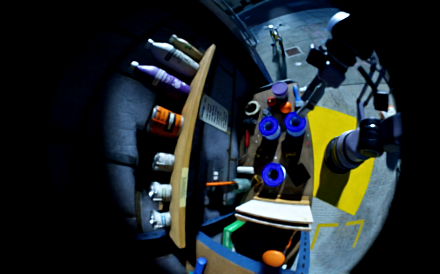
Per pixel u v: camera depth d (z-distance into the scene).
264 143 0.567
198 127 0.448
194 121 0.243
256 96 0.674
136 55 0.214
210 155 0.488
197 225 0.348
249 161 0.602
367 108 0.431
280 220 0.237
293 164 0.435
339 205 0.266
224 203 0.529
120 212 0.168
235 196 0.601
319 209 0.737
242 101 0.750
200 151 0.445
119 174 0.195
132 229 0.177
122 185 0.196
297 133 0.409
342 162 0.235
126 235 0.145
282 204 0.368
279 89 0.486
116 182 0.183
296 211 0.269
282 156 0.482
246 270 0.129
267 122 0.511
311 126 0.488
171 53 0.226
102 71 0.129
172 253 0.245
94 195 0.116
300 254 0.134
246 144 0.619
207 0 0.241
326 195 0.342
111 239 0.093
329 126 0.406
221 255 0.187
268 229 0.408
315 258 0.442
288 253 0.280
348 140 0.195
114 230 0.128
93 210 0.098
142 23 0.174
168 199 0.212
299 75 1.231
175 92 0.255
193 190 0.393
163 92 0.237
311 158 0.380
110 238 0.093
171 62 0.244
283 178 0.405
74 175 0.074
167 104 0.338
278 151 0.503
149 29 0.216
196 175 0.415
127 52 0.181
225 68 0.673
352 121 0.294
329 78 0.067
